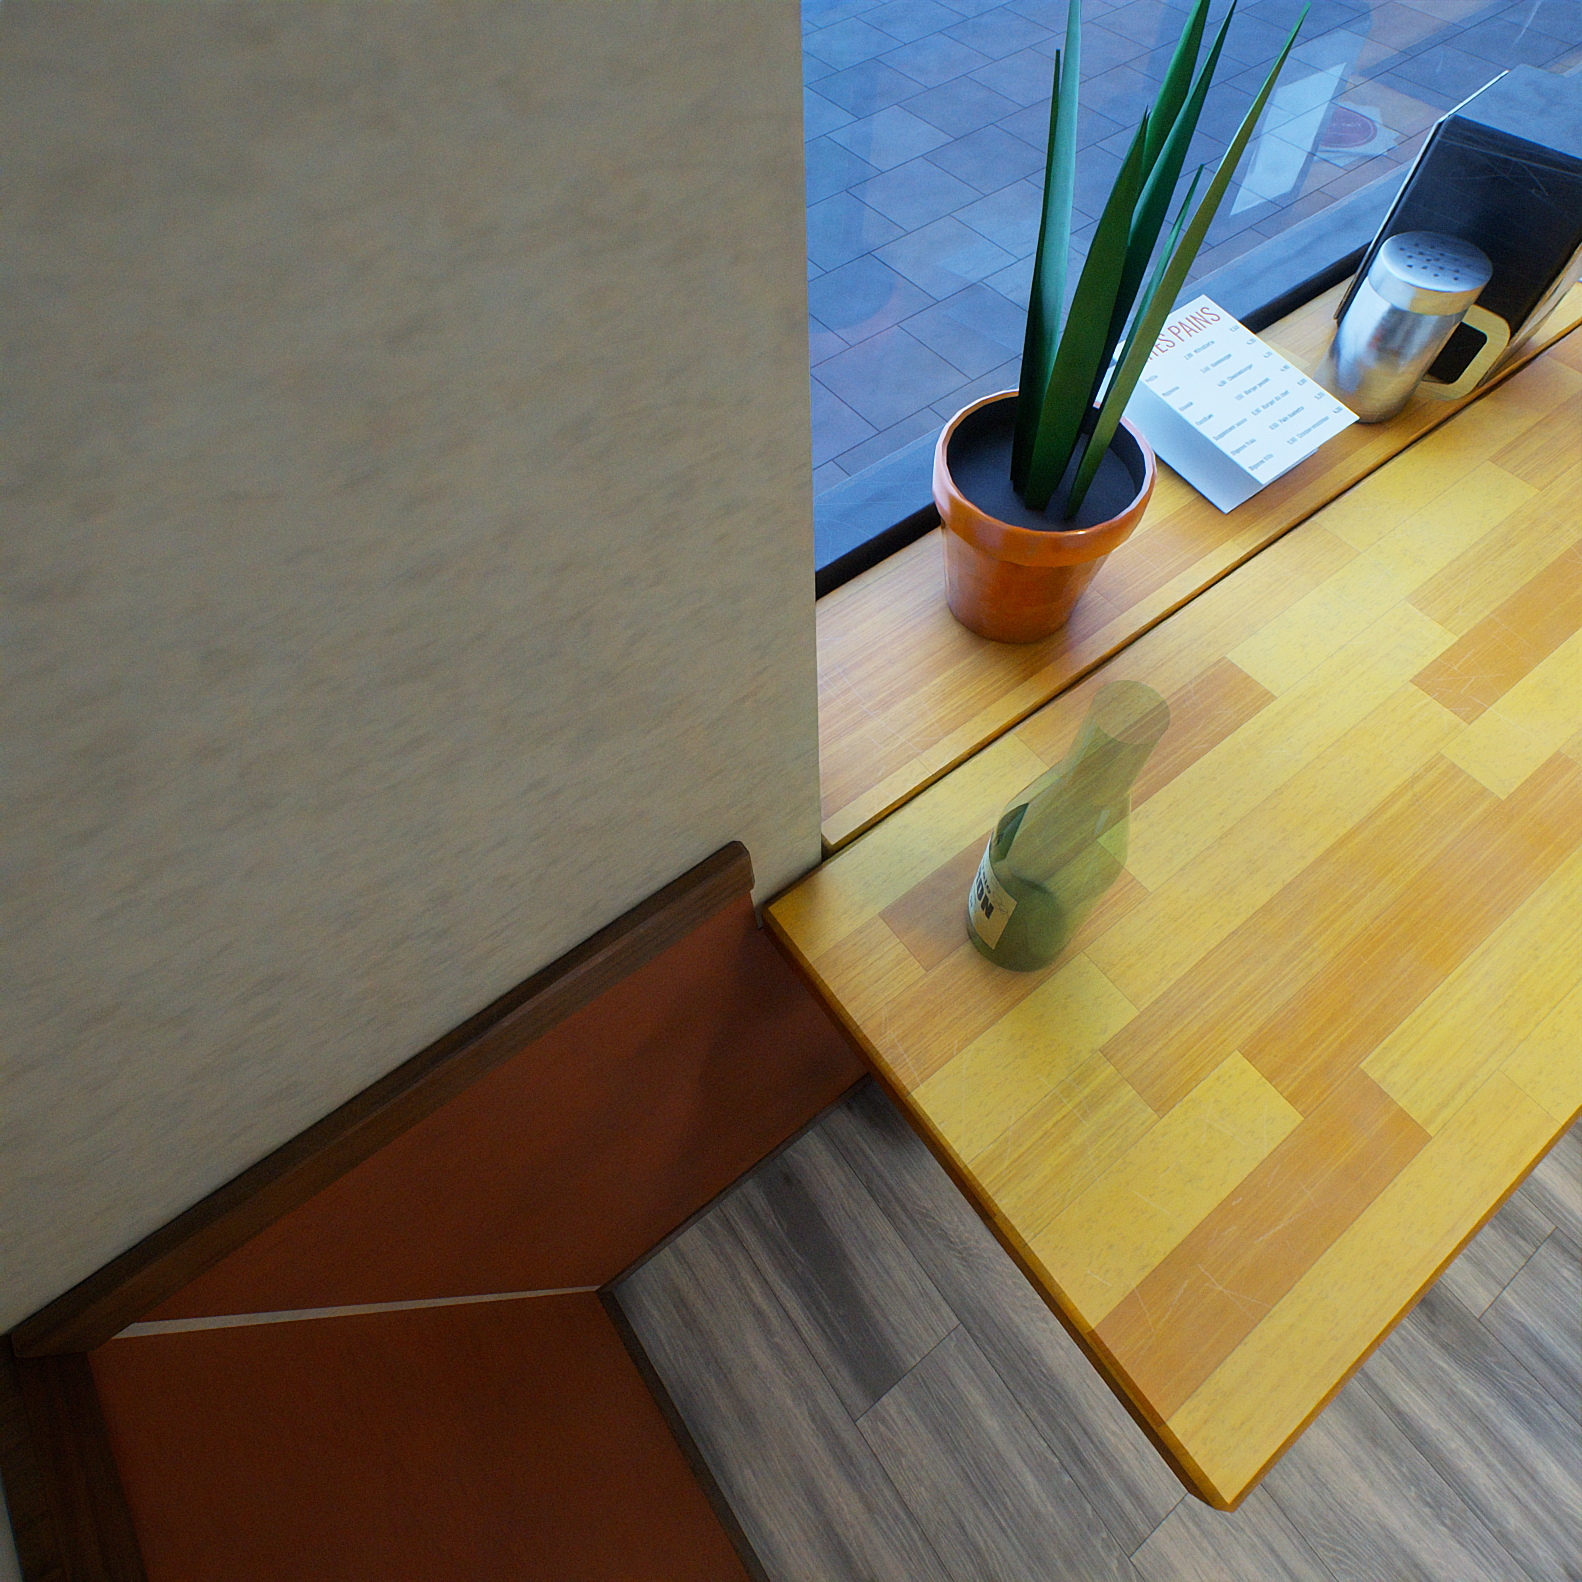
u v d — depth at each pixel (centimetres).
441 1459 56.2
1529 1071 42.4
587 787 30.3
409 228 14.9
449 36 13.4
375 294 15.3
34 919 20.2
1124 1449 111.1
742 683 31.7
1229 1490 35.1
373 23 12.7
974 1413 113.5
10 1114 24.2
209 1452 39.0
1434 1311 117.0
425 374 16.8
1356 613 56.2
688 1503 96.9
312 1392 48.3
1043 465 47.0
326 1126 35.0
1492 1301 117.3
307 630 19.2
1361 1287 38.3
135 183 12.4
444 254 15.5
